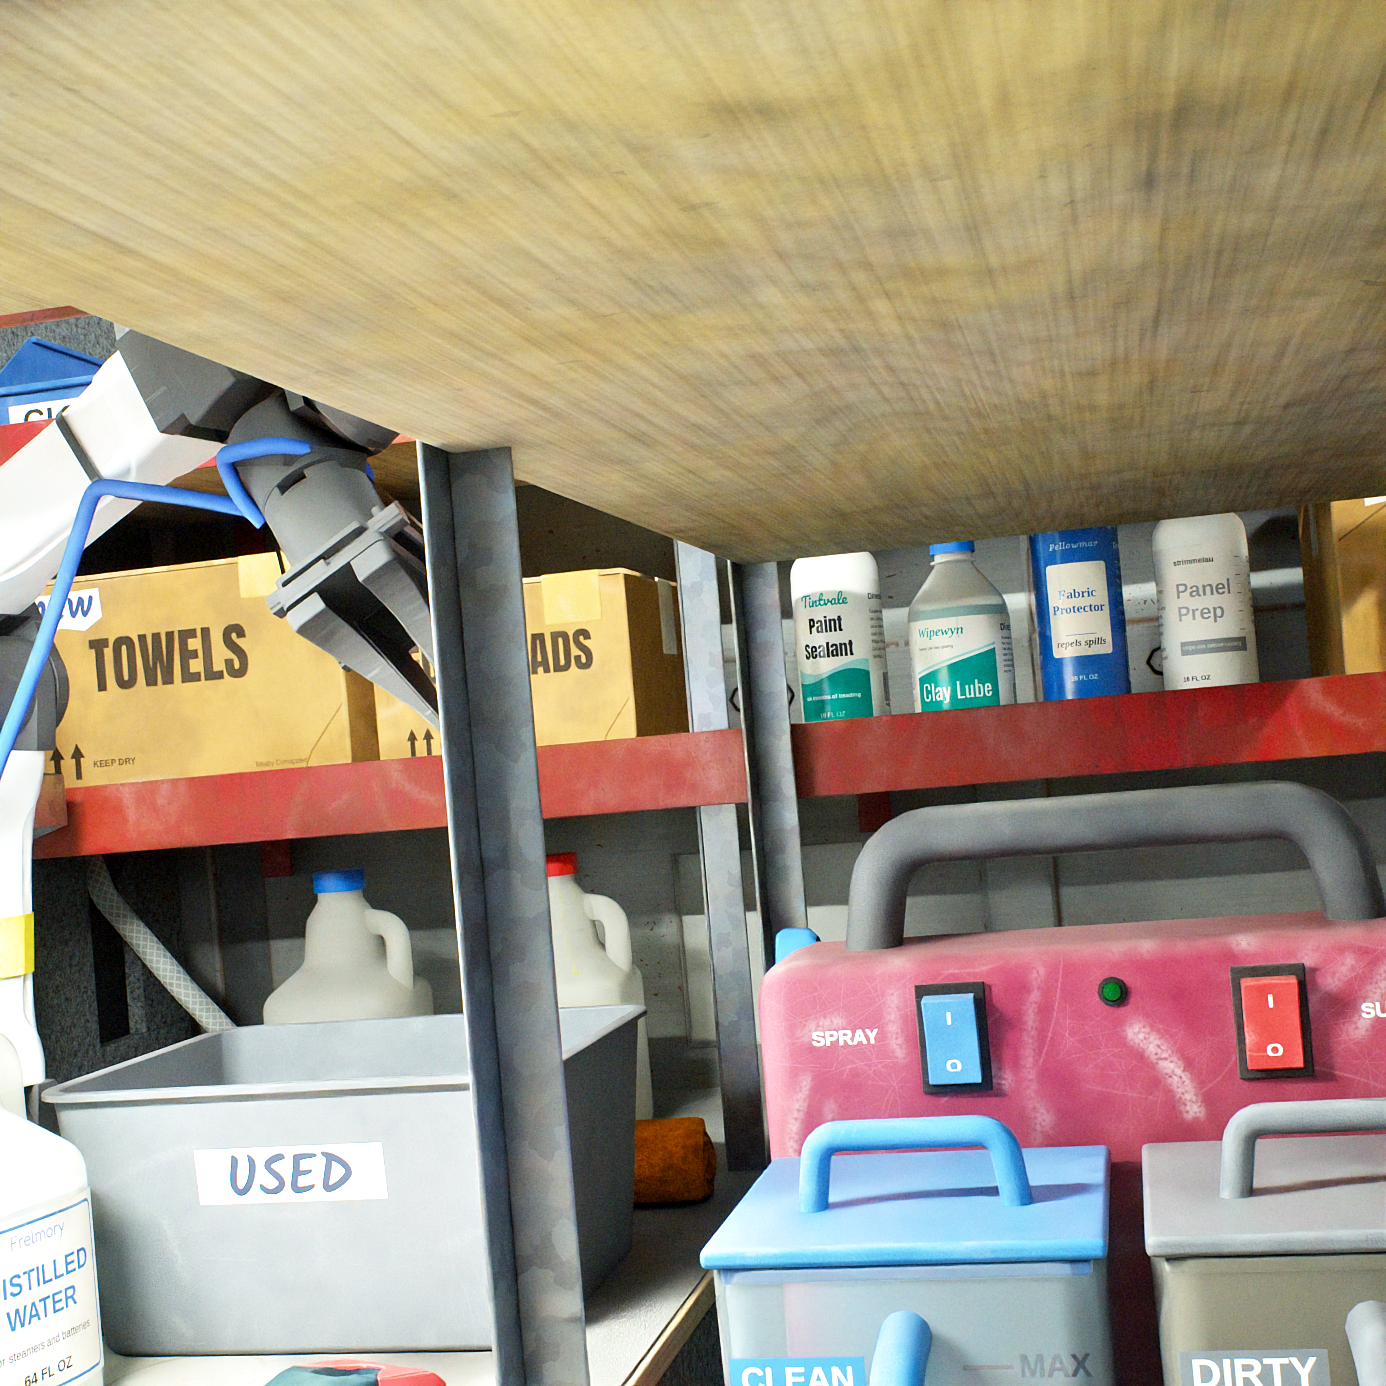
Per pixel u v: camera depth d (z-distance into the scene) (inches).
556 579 57.33
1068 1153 31.66
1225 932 32.71
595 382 25.61
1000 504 43.99
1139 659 66.52
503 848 30.19
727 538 46.18
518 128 15.12
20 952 42.99
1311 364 29.00
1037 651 67.24
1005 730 52.66
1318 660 59.88
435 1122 39.23
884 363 26.03
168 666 59.88
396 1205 39.58
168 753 59.92
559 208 17.41
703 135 15.69
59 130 14.28
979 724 52.81
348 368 23.41
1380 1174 28.53
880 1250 26.98
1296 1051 31.44
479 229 17.86
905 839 34.54
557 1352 30.02
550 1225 30.04
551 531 70.39
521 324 21.87
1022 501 43.77
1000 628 55.30
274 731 59.01
